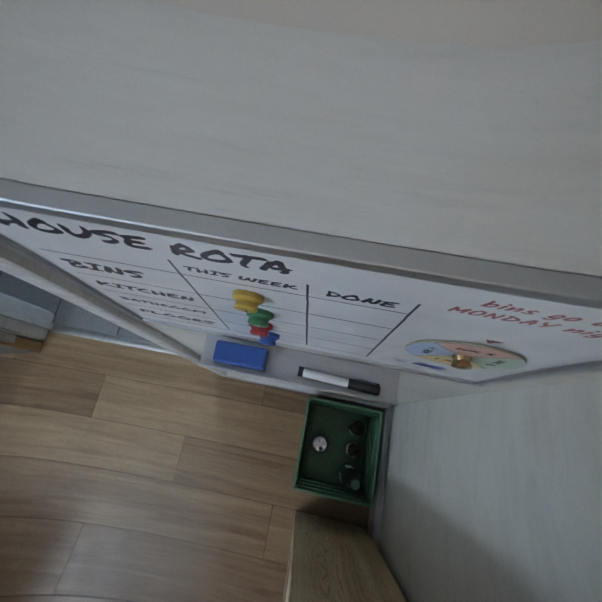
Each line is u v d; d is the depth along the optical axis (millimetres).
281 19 132
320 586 1017
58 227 335
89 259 410
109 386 1888
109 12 148
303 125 178
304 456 1766
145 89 178
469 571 810
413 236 256
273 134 188
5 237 390
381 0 122
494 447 758
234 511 1715
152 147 218
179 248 326
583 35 126
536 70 137
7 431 1846
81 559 1693
